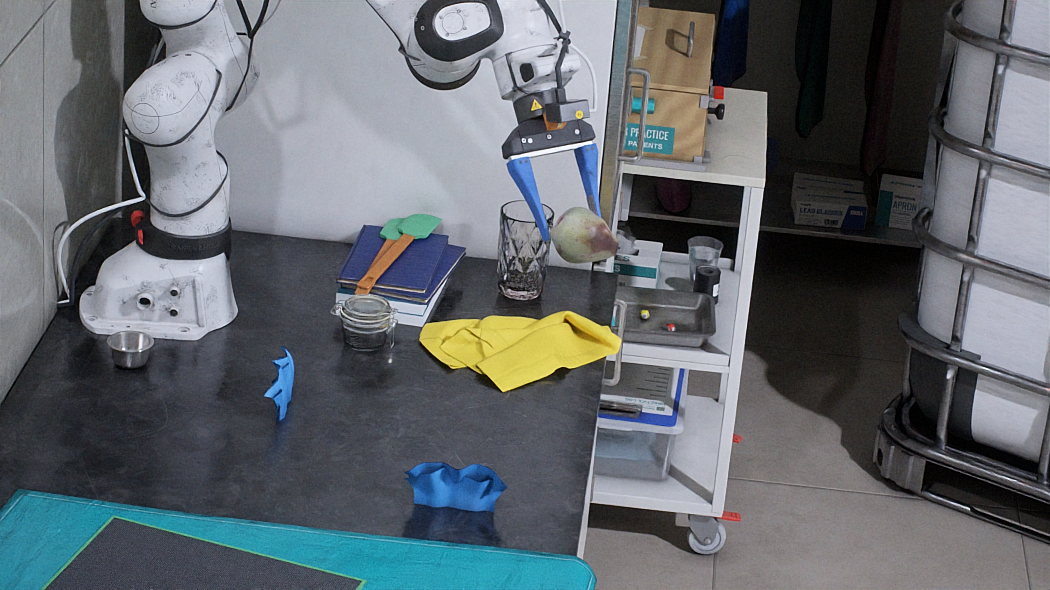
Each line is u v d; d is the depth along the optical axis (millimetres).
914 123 6171
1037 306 4688
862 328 5624
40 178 3345
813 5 5938
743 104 4643
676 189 5800
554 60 3137
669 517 4796
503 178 3741
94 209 3684
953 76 4768
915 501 4926
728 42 5611
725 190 5948
